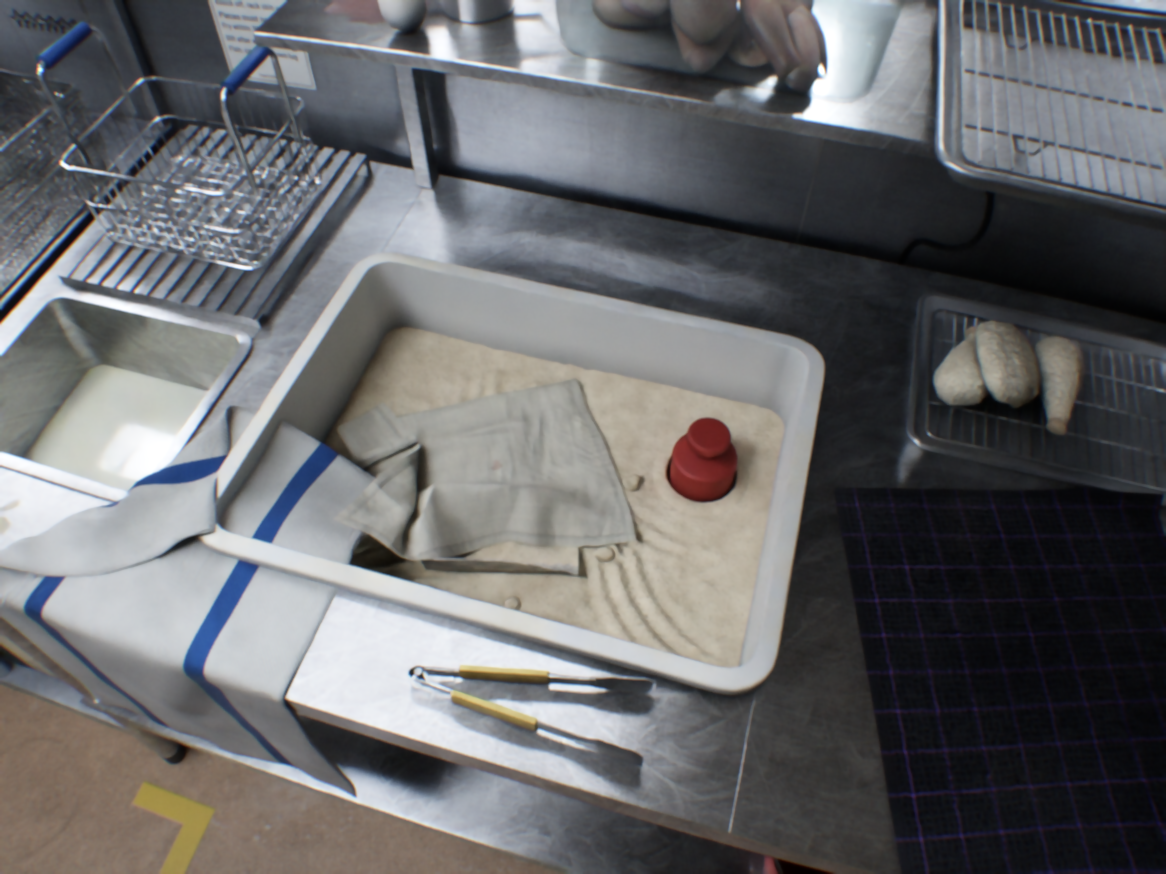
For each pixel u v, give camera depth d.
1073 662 0.807
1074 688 0.791
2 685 1.685
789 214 1.147
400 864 1.513
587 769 0.750
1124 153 0.700
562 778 0.745
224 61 1.201
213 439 0.934
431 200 1.207
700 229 1.178
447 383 1.148
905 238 1.125
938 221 1.091
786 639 0.824
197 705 0.907
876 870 0.701
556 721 0.774
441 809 1.258
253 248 1.113
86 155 1.057
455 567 0.956
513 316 1.121
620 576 0.979
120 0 1.151
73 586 0.842
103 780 1.580
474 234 1.166
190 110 1.293
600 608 0.958
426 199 1.208
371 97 1.186
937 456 0.955
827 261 1.143
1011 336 0.957
